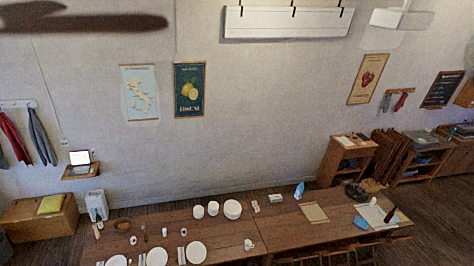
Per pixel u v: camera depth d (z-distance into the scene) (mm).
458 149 4599
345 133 4386
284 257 2996
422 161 4524
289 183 4786
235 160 4173
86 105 3118
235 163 4211
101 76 2966
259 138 4023
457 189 4816
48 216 3406
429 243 3774
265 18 2914
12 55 2651
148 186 4074
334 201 3335
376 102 4142
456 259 3562
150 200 4239
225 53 3137
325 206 3255
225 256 2621
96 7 2578
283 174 4626
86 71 2899
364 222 3049
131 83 3085
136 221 2970
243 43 3116
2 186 3491
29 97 2920
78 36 2687
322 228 2958
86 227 3845
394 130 4480
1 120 2889
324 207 3240
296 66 3453
